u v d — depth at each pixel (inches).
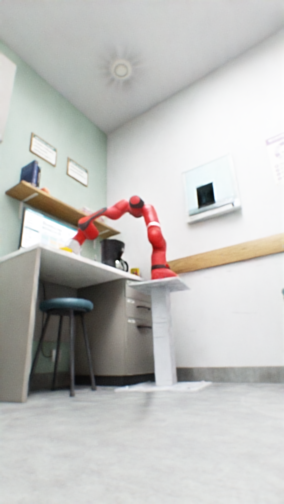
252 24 91.26
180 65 103.24
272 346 69.56
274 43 93.01
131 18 88.53
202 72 106.05
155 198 105.18
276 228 76.63
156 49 97.63
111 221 115.87
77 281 83.33
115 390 61.64
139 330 80.30
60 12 86.38
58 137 105.36
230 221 85.06
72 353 59.59
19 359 51.73
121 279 81.39
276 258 74.55
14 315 56.49
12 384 50.96
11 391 50.58
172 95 114.89
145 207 81.99
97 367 77.84
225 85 100.26
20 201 84.56
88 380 78.95
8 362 53.44
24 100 95.69
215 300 81.16
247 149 88.27
